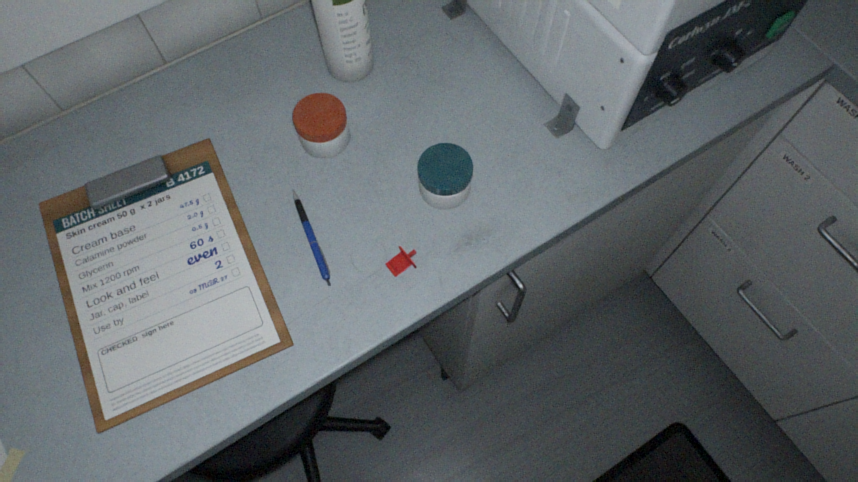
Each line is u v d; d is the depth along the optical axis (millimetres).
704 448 1468
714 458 1460
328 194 718
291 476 1451
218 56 804
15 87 705
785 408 1313
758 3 612
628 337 1582
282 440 898
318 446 1479
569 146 742
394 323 653
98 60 737
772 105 779
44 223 700
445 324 1119
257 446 895
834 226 954
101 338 643
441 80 785
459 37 814
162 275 672
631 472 1443
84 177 731
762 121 914
